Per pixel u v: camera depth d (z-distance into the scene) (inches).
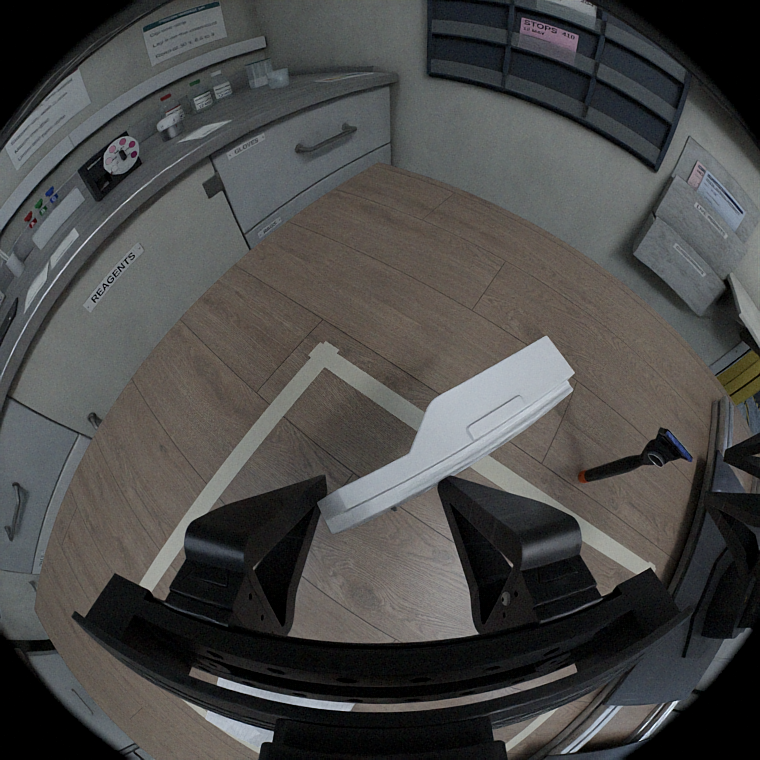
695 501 8.88
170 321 21.00
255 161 18.41
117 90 10.71
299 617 8.91
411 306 14.09
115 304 15.35
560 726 4.60
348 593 9.35
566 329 13.39
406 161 31.99
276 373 12.99
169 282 18.91
